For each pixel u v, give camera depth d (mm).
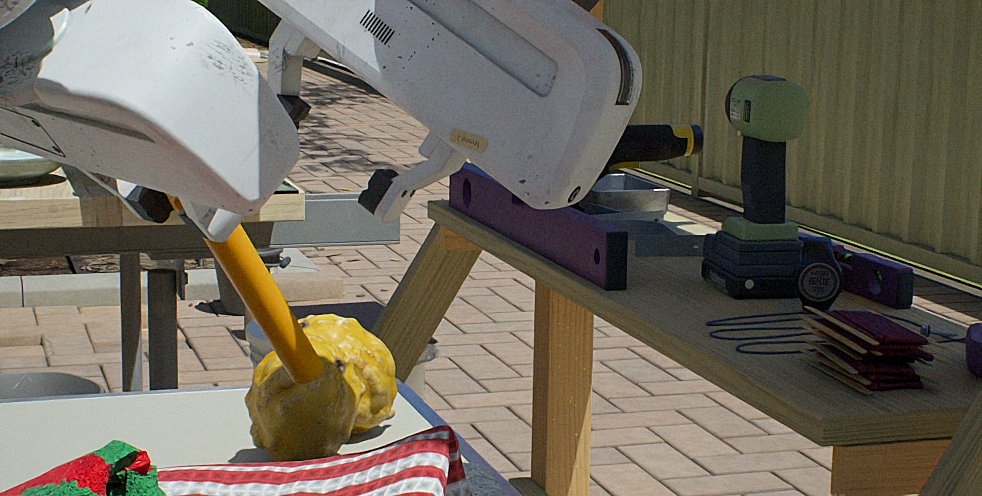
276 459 954
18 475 937
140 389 2004
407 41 733
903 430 1393
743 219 1832
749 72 6473
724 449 3504
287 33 760
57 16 683
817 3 6009
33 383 2962
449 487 662
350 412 941
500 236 2171
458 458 667
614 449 3490
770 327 1674
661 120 7278
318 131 9043
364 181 7237
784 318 1726
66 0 693
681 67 7059
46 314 4615
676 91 7180
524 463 3381
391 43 735
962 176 5191
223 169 640
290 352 796
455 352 4278
